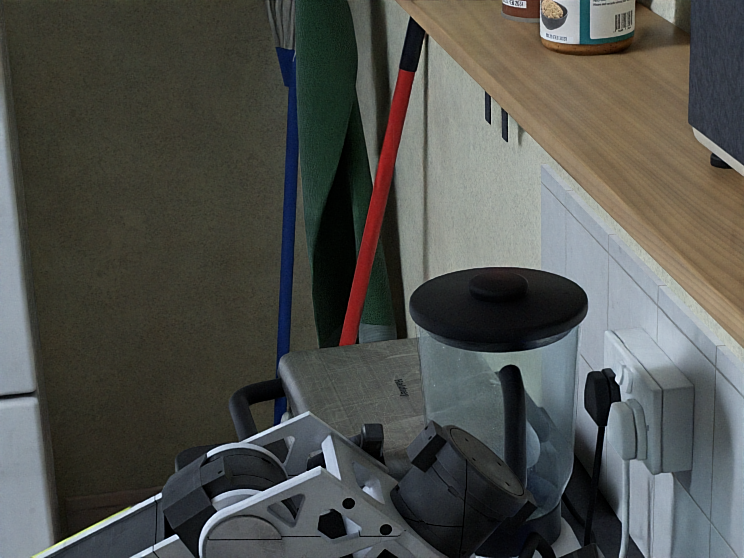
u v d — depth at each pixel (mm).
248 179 3475
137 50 3349
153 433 3619
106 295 3501
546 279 1534
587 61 1486
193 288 3530
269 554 962
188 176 3450
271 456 1017
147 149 3417
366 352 2034
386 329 3003
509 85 1423
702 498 1634
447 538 986
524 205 2188
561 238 2010
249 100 3422
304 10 2837
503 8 1647
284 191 3359
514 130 2199
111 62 3347
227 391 3618
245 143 3449
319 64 2856
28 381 2827
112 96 3369
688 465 1650
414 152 2827
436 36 1638
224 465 973
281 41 3287
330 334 3109
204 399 3615
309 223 2967
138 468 3639
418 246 2872
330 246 3067
